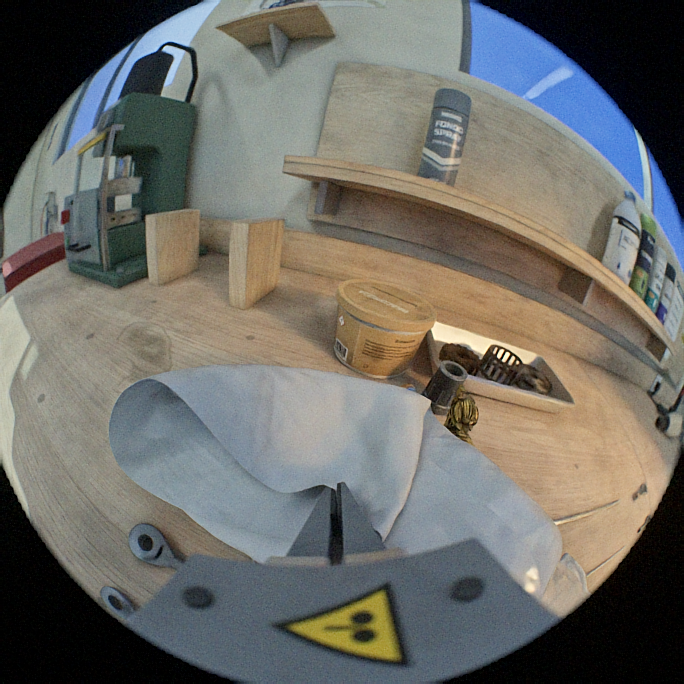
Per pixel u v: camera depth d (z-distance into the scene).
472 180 0.380
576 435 0.221
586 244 0.353
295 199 0.496
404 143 0.377
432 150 0.303
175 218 0.345
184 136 0.388
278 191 0.493
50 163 0.484
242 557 0.098
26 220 0.689
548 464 0.182
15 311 0.172
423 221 0.444
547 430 0.228
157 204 0.422
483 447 0.201
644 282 0.245
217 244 0.561
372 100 0.342
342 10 0.205
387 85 0.318
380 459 0.131
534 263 0.418
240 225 0.283
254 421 0.125
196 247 0.428
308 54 0.308
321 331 0.334
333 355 0.291
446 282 0.490
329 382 0.172
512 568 0.052
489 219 0.293
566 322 0.450
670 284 0.190
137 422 0.127
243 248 0.298
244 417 0.121
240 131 0.432
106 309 0.269
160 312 0.294
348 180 0.314
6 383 0.082
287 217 0.519
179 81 0.347
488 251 0.437
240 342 0.276
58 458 0.087
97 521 0.072
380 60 0.298
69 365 0.165
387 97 0.333
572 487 0.151
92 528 0.065
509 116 0.284
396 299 0.271
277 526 0.089
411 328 0.224
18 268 0.256
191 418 0.152
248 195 0.509
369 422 0.152
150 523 0.094
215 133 0.439
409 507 0.102
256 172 0.479
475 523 0.080
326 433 0.151
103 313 0.259
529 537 0.063
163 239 0.336
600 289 0.382
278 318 0.342
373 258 0.503
